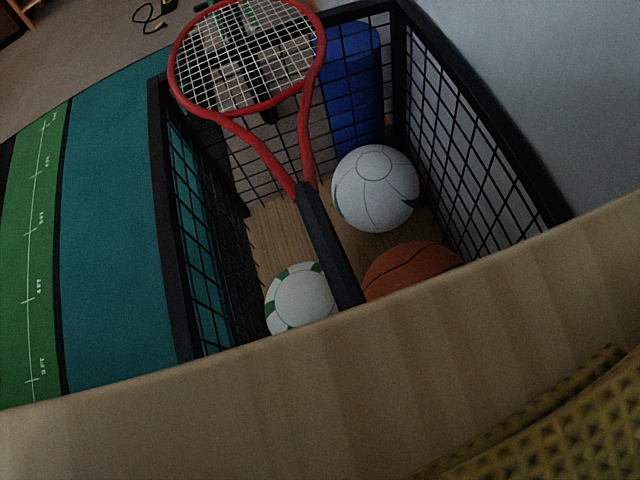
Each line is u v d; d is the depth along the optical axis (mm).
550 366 73
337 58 744
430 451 71
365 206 820
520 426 64
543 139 411
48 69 1830
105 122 1459
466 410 74
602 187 331
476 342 79
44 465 81
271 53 1444
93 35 1858
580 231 84
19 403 1022
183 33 617
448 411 74
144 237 1184
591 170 340
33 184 1415
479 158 555
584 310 76
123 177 1306
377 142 1012
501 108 480
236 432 79
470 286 84
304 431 77
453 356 79
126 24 1811
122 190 1282
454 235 895
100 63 1693
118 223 1227
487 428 71
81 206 1295
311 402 80
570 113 341
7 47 2200
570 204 401
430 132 800
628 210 83
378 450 73
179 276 438
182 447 79
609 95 272
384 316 85
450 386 76
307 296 728
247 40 590
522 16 344
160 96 578
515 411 71
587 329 74
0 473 81
